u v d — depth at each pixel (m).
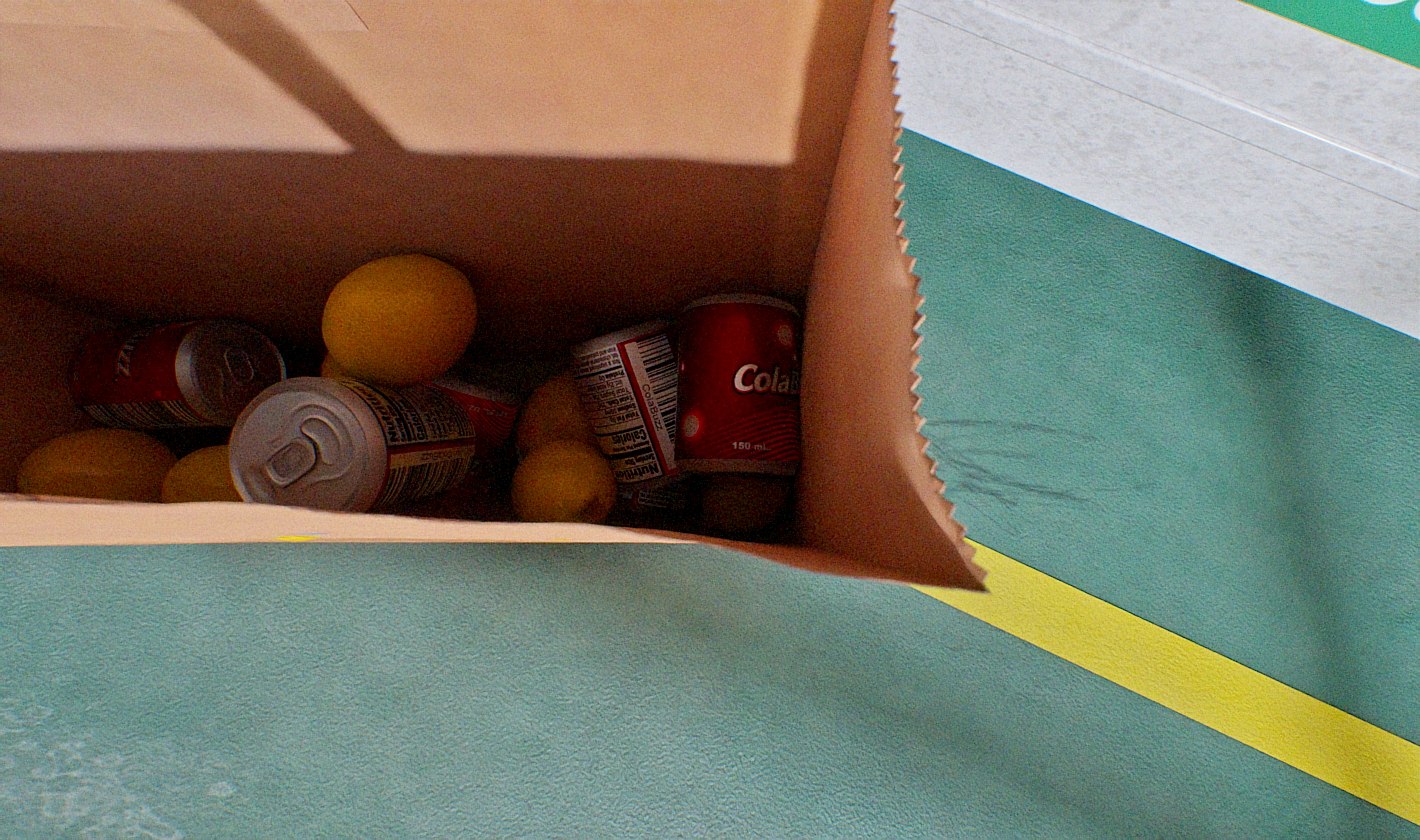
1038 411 0.486
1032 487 0.476
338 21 0.156
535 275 0.320
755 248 0.295
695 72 0.178
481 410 0.355
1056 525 0.471
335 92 0.182
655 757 0.443
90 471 0.342
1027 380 0.490
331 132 0.202
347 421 0.257
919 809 0.437
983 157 0.439
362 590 0.463
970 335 0.497
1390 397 0.488
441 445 0.305
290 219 0.263
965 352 0.494
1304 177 0.345
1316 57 0.287
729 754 0.444
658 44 0.167
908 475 0.102
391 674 0.453
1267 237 0.394
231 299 0.354
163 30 0.160
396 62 0.170
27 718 0.448
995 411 0.486
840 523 0.200
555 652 0.456
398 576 0.465
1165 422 0.485
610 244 0.282
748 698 0.450
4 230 0.277
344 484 0.258
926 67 0.388
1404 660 0.454
